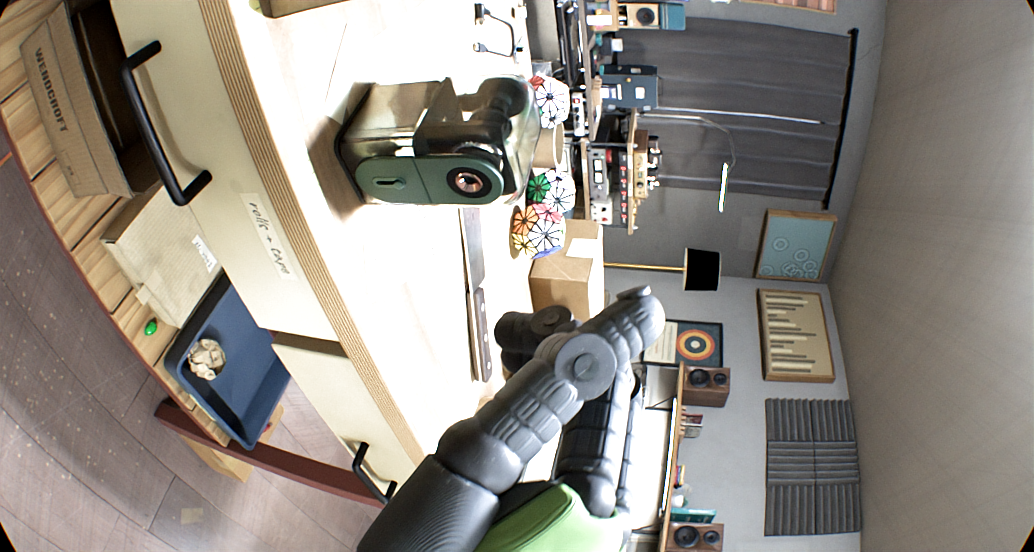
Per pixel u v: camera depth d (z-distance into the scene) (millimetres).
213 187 337
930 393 1700
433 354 534
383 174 342
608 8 2092
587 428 134
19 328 612
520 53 747
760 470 2544
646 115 2849
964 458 1285
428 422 528
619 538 124
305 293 396
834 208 3057
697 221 3451
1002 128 1151
